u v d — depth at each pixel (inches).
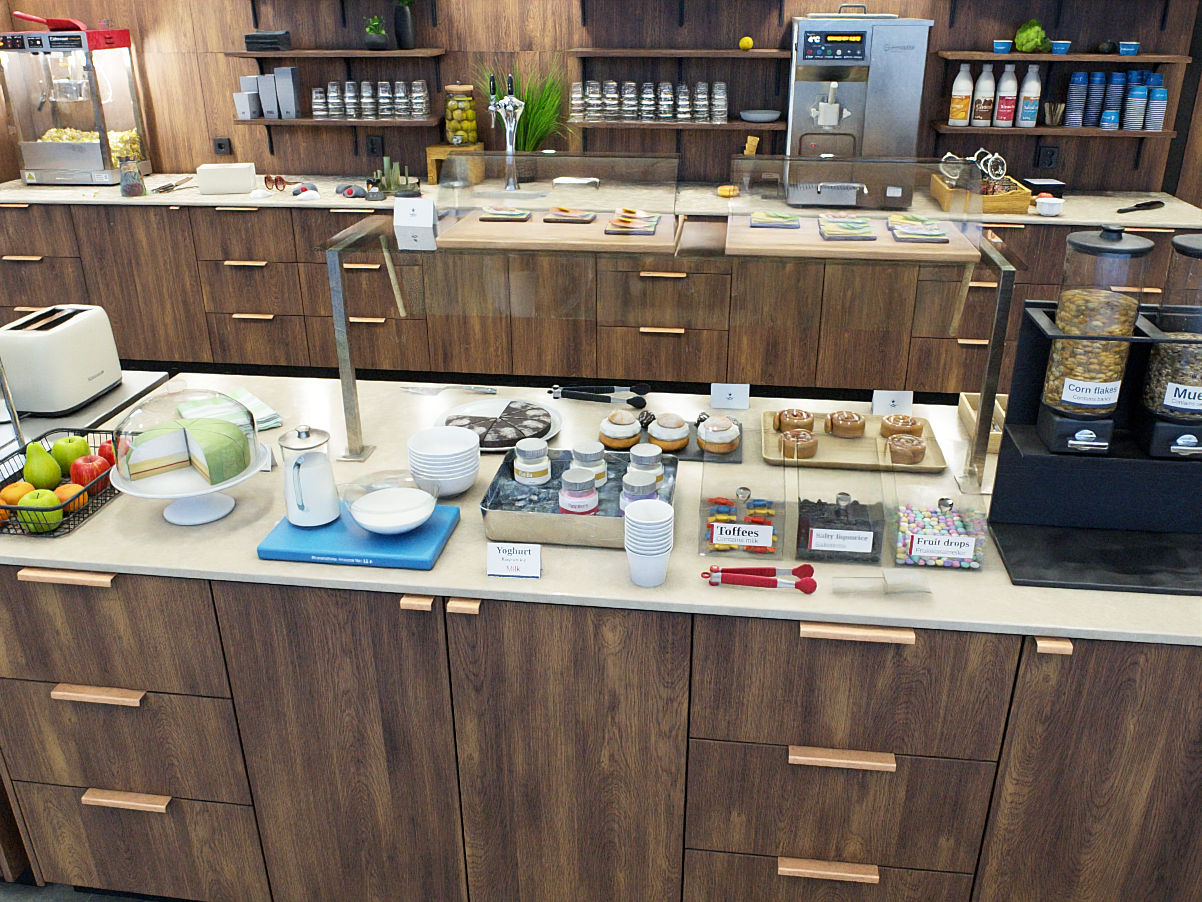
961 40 181.67
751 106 190.96
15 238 189.70
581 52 180.37
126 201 182.96
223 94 202.79
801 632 60.51
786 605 60.93
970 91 176.30
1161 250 164.22
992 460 79.90
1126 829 64.55
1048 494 67.99
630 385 188.35
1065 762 63.05
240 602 66.25
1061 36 179.25
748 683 63.67
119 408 91.82
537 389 94.75
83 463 73.63
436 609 64.44
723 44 187.16
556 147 198.71
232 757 72.00
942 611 60.24
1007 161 188.98
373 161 204.47
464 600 63.48
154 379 97.72
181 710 70.81
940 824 66.28
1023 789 64.29
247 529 69.88
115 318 193.83
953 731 63.17
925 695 62.35
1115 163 186.62
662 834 69.69
